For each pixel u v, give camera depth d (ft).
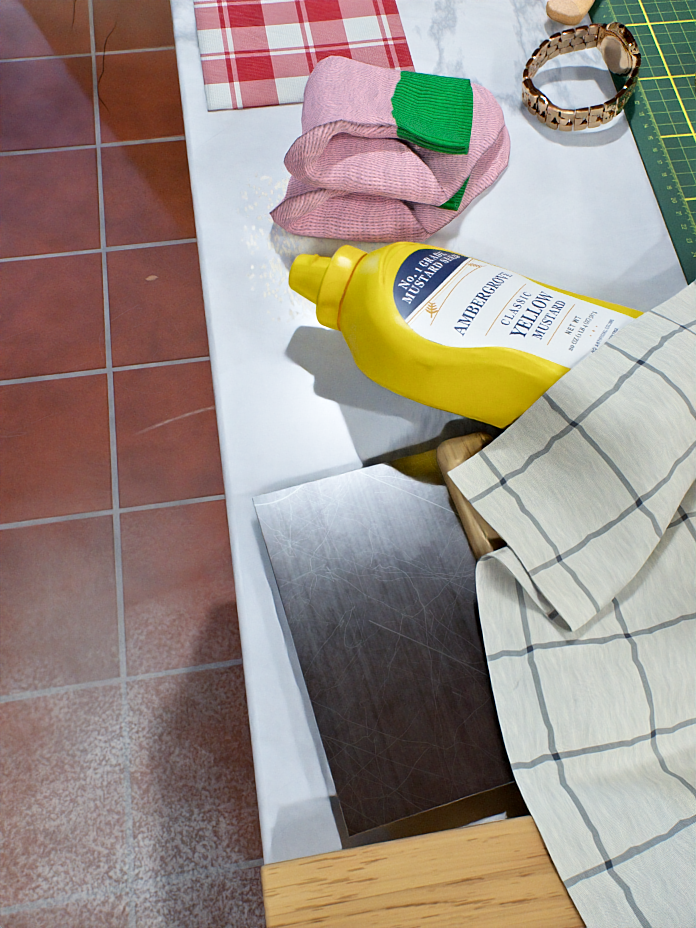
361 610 1.283
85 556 4.370
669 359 1.286
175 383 4.853
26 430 4.692
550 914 1.067
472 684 1.237
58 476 4.571
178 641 4.182
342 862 1.088
